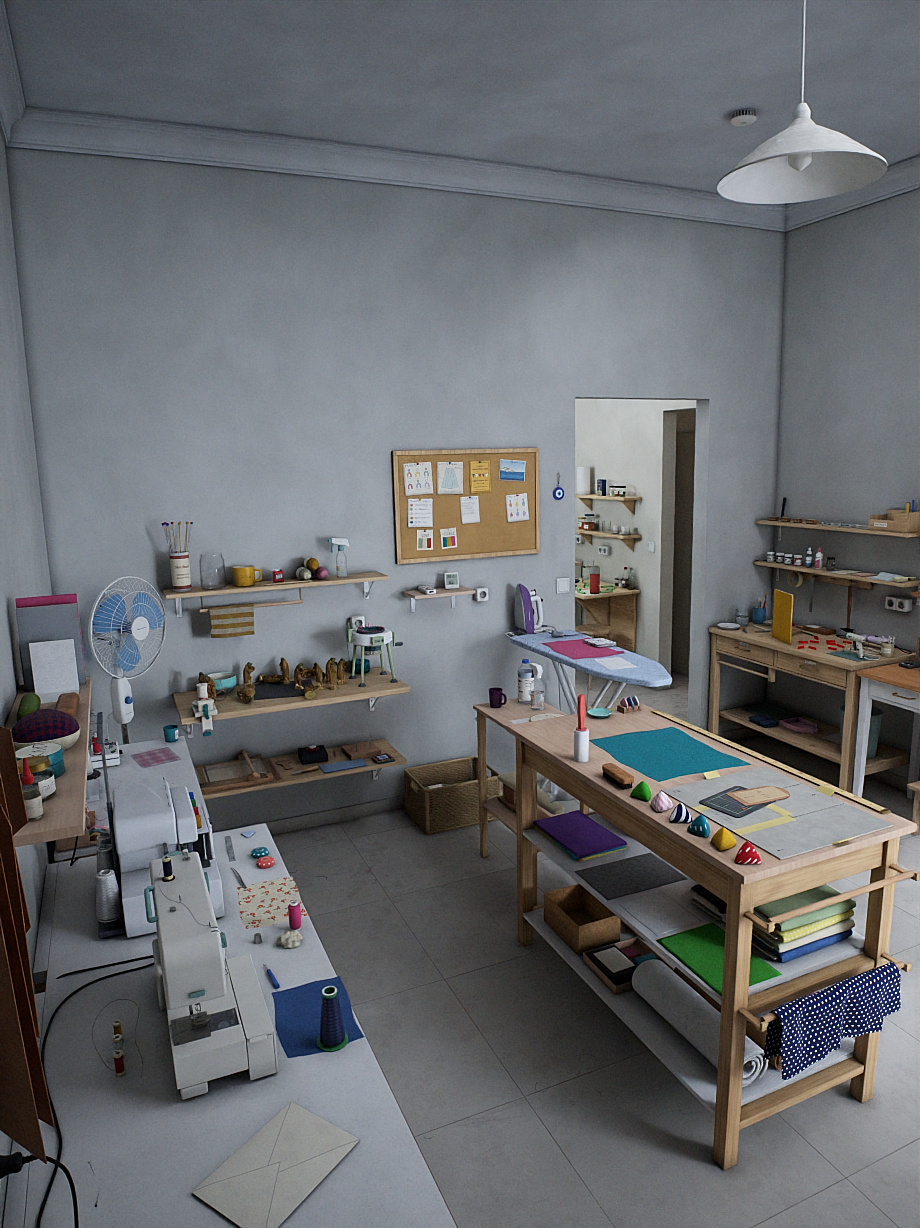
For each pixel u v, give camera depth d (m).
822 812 2.128
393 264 3.766
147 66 2.749
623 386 4.369
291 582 3.654
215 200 3.416
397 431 3.905
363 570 3.949
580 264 4.150
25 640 1.978
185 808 1.941
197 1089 1.351
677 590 6.618
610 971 2.548
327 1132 1.274
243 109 3.129
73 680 1.993
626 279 4.272
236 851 2.243
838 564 4.541
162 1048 1.478
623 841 2.768
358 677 3.868
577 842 2.773
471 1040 2.523
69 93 2.923
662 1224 1.879
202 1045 1.359
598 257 4.185
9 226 2.994
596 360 4.277
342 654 3.975
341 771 3.709
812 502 4.668
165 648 3.634
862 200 4.127
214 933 1.353
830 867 2.006
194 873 1.565
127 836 1.825
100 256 3.277
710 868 1.984
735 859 1.888
